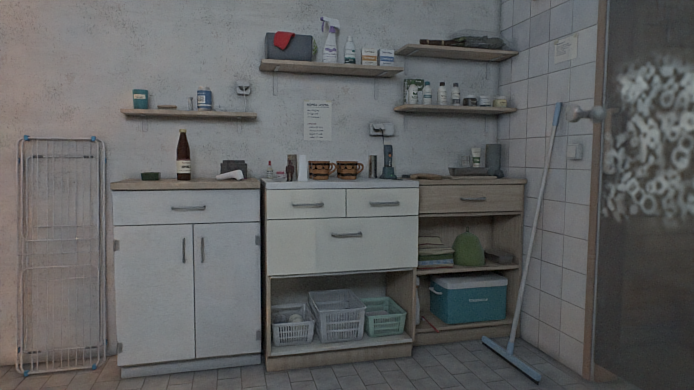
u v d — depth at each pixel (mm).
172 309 1984
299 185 1994
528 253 2169
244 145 2331
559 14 2169
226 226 2016
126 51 2165
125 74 2171
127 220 1913
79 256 2177
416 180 2259
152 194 1931
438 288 2494
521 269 2470
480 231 2696
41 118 2096
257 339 2086
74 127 2133
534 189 2363
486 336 2479
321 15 2382
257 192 2040
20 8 2045
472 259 2425
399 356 2241
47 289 2066
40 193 2117
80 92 2129
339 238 2056
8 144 2071
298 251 2014
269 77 2338
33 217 2117
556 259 2210
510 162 2562
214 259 2013
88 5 2111
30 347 2152
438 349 2336
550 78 2235
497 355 2269
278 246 1990
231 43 2280
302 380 2004
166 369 2056
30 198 2108
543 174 2162
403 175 2479
